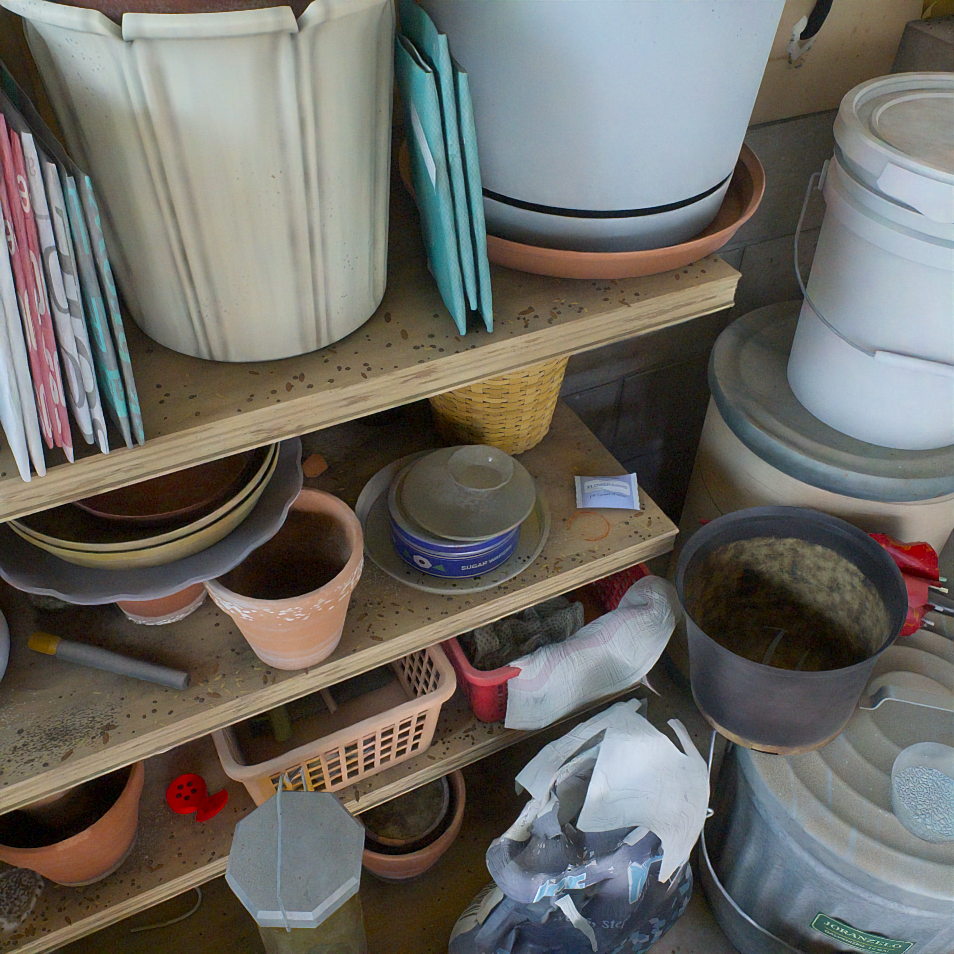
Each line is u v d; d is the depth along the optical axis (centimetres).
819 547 110.1
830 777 104.2
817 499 121.5
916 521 122.3
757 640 118.3
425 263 85.4
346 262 72.1
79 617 96.8
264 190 63.6
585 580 106.0
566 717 125.1
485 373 78.5
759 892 118.7
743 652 117.0
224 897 126.0
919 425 116.8
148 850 107.7
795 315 141.8
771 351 134.8
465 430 112.9
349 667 95.6
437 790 126.3
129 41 55.5
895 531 122.9
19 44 87.4
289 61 57.9
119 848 102.8
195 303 69.5
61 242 55.1
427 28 62.5
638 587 117.2
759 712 100.6
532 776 103.5
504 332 77.8
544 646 112.4
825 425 123.0
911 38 136.7
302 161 63.0
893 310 107.9
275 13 54.4
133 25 53.2
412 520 100.0
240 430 70.4
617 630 112.3
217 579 87.1
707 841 134.4
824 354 118.7
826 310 116.0
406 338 76.8
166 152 60.4
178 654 93.8
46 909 102.5
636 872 107.6
